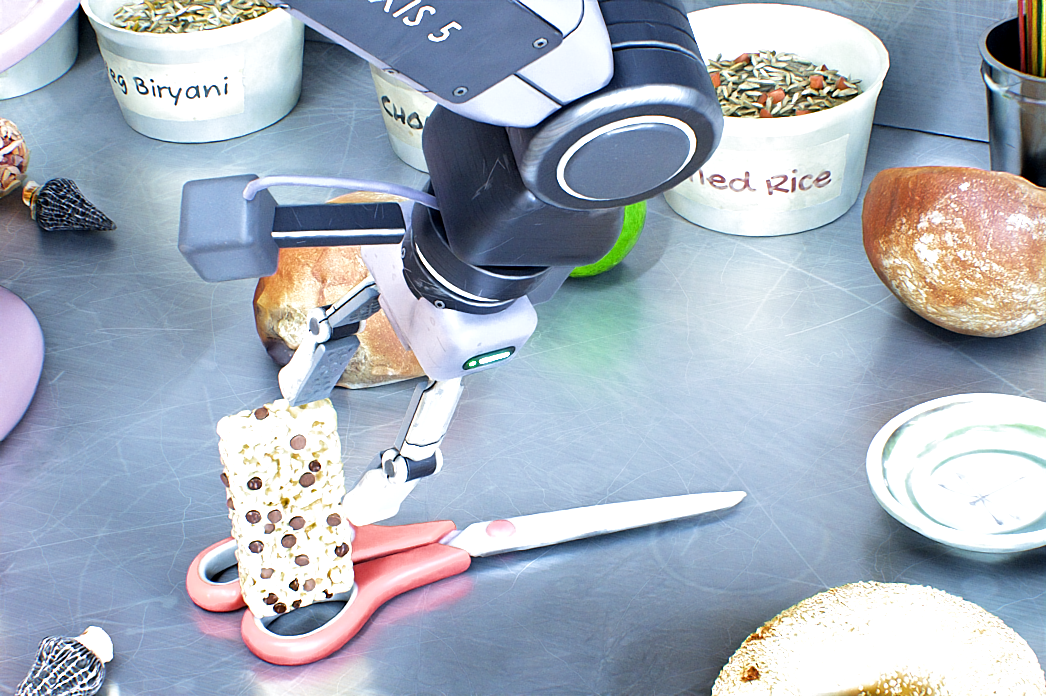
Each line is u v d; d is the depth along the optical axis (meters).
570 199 0.695
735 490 0.974
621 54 0.664
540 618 0.916
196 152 1.229
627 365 1.051
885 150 1.193
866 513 0.957
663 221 1.148
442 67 0.630
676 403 1.026
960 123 1.194
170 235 1.163
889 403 1.017
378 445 1.012
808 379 1.035
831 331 1.064
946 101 1.190
